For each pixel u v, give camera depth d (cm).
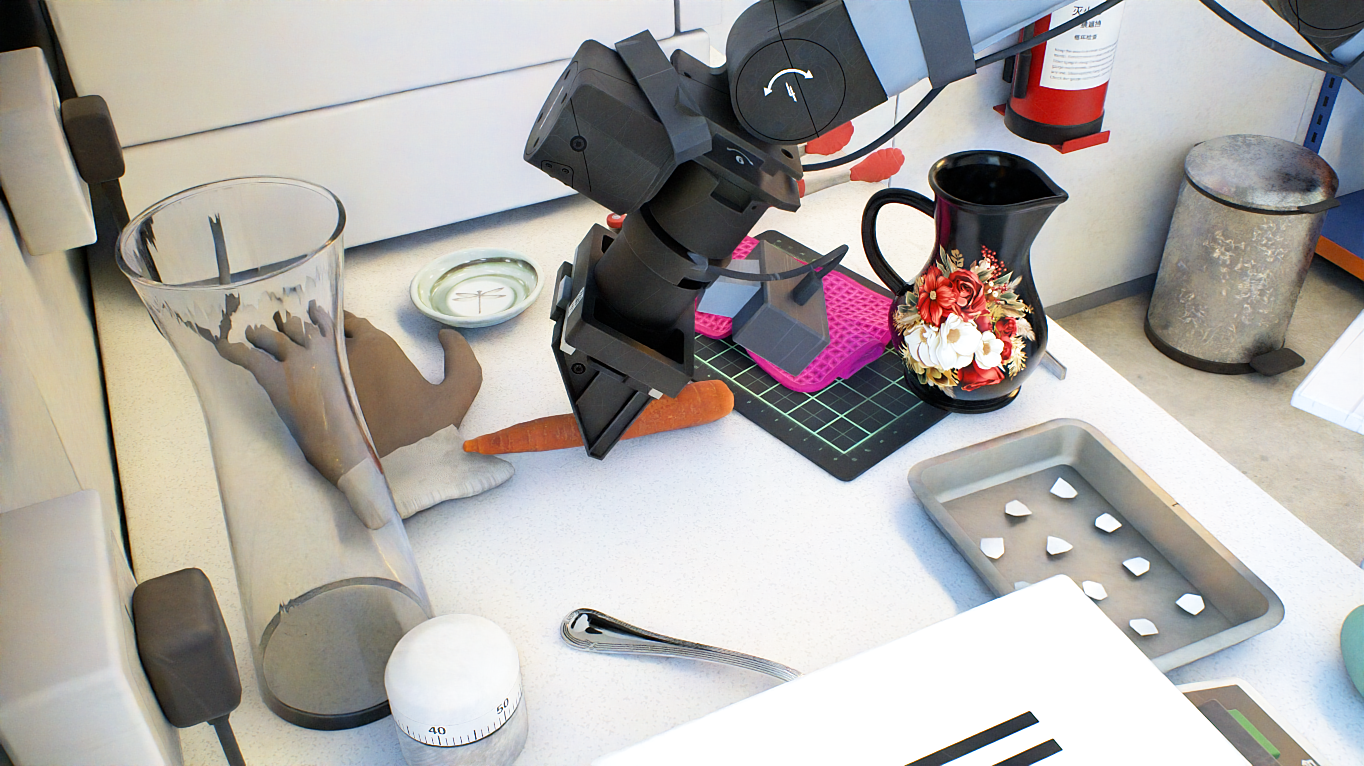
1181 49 216.1
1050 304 239.6
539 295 91.4
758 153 61.6
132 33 78.9
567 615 66.1
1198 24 214.5
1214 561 66.2
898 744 40.0
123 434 79.6
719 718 41.0
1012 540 70.3
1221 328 222.3
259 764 59.6
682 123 60.2
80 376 75.8
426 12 86.2
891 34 57.8
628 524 72.1
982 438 77.6
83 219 66.8
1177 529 68.4
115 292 92.9
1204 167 213.7
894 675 42.2
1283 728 54.9
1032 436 74.0
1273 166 210.1
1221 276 216.8
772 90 60.4
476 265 92.3
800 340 68.0
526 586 68.4
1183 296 224.2
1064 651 42.9
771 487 74.4
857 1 57.5
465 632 57.9
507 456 77.1
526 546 70.9
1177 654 60.6
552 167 62.2
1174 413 219.2
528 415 80.3
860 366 82.8
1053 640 43.3
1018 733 40.3
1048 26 183.1
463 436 78.7
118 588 37.5
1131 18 207.0
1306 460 208.7
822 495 73.7
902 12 57.3
